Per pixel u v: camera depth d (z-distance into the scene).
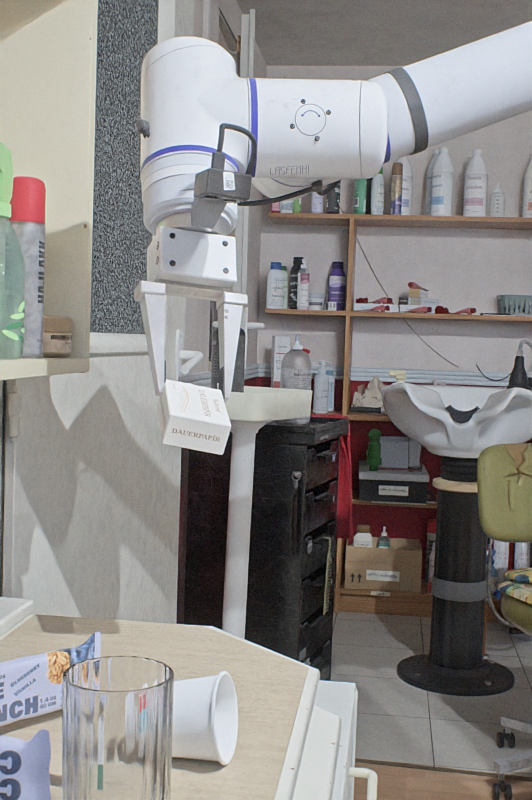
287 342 4.043
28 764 0.614
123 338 1.833
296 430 2.607
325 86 1.028
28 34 1.274
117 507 1.843
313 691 0.884
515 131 4.110
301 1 3.402
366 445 4.258
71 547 1.612
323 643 2.964
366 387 4.244
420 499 3.838
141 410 1.968
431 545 4.149
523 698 3.136
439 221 3.935
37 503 1.464
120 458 1.848
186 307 2.734
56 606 1.558
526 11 3.425
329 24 3.639
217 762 0.723
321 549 2.722
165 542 2.194
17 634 1.010
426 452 4.229
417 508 4.247
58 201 1.281
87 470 1.672
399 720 2.918
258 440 2.644
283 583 2.643
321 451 2.925
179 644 0.995
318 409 4.024
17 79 1.279
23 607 1.064
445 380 4.192
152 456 2.061
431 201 3.941
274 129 1.012
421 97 1.166
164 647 0.984
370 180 4.063
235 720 0.751
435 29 3.655
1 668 0.748
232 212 1.002
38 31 1.272
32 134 1.280
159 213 0.989
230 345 0.982
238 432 2.460
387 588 4.024
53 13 1.268
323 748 0.869
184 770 0.707
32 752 0.613
